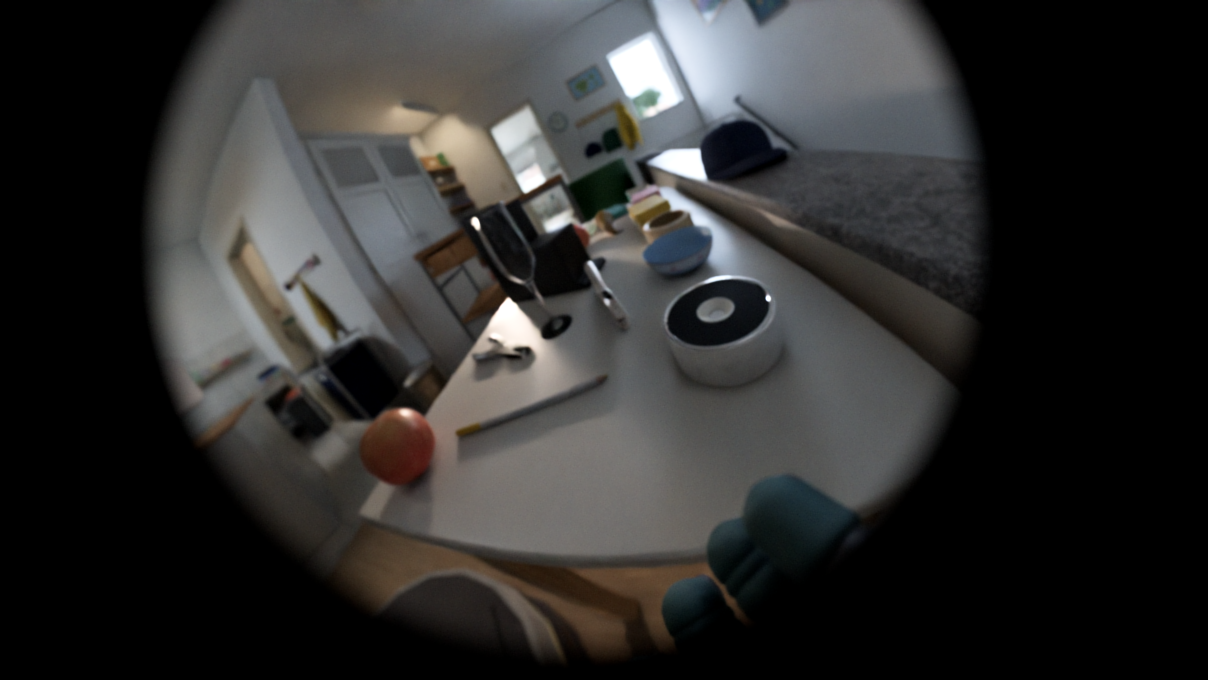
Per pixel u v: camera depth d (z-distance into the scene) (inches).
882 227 5.95
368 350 67.48
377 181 77.09
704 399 7.28
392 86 91.95
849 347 5.81
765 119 71.16
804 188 10.85
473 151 146.27
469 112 139.47
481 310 63.28
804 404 5.39
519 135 288.39
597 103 127.96
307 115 74.51
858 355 5.45
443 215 101.97
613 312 12.64
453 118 141.91
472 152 146.55
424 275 81.36
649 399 8.35
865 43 28.78
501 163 145.44
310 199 55.32
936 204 5.01
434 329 76.01
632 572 18.49
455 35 84.64
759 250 12.58
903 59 23.72
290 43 46.58
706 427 6.44
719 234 16.50
